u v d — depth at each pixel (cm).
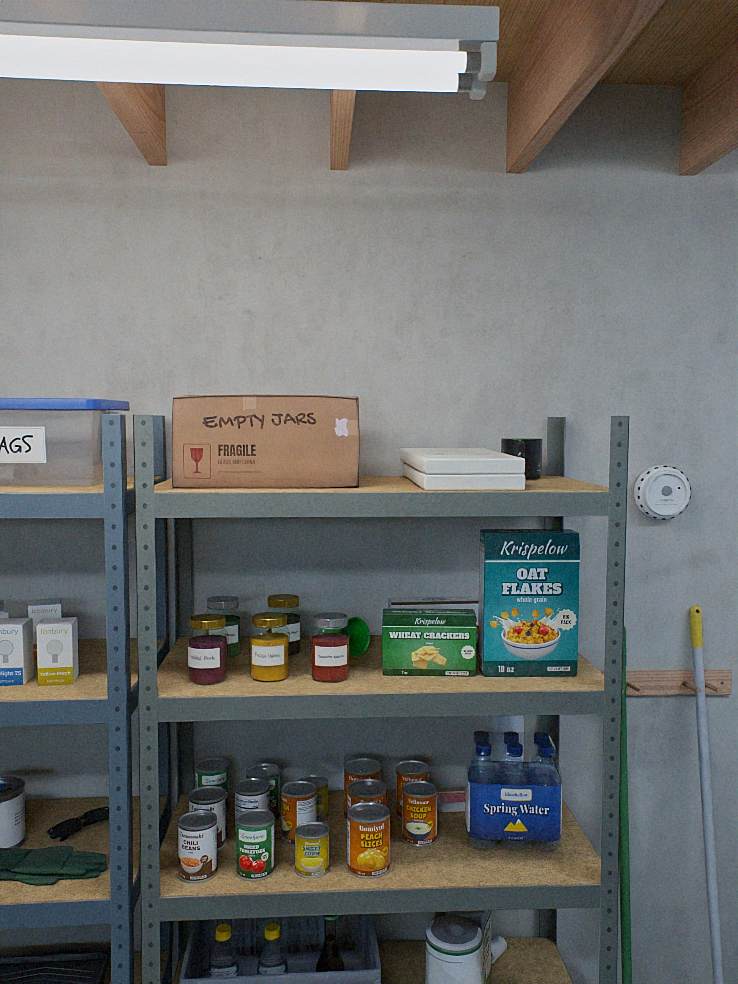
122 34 121.3
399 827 192.2
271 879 170.7
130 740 164.3
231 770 211.1
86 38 122.7
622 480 163.3
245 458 165.8
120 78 127.6
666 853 219.6
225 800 197.8
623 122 203.6
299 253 201.6
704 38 179.5
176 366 202.1
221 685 168.4
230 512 159.4
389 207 202.0
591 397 208.7
